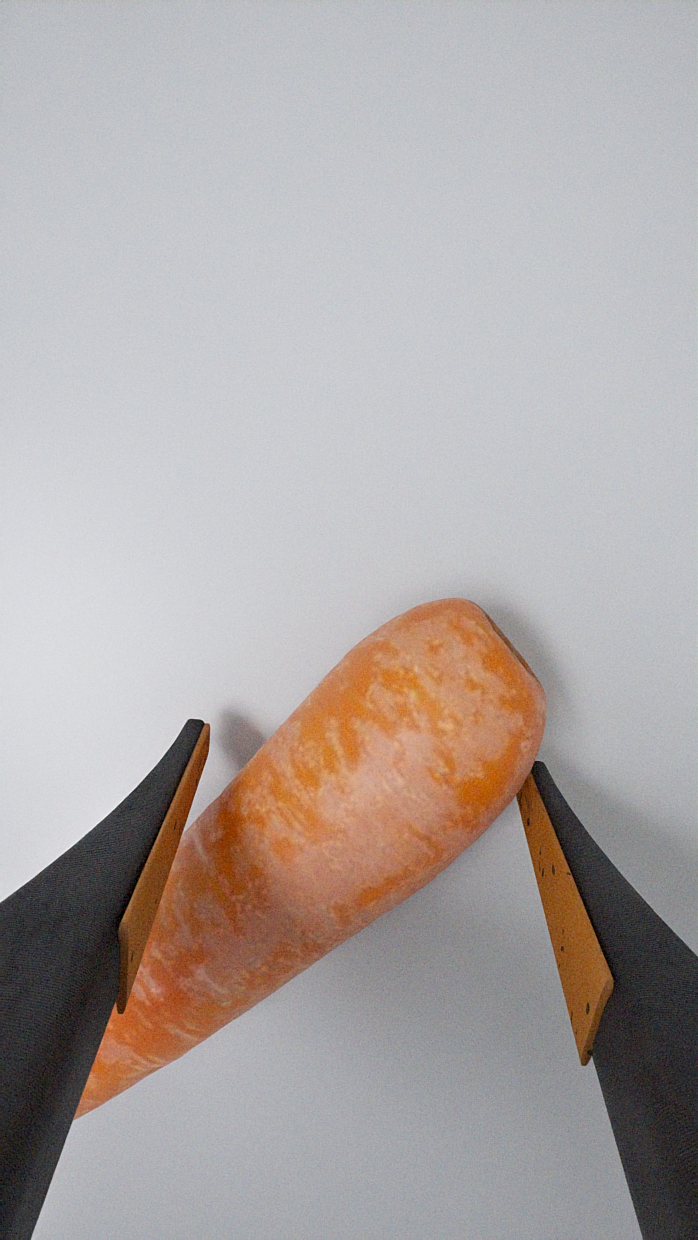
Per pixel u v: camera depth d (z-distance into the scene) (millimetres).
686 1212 82
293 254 173
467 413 174
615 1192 174
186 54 173
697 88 174
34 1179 80
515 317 174
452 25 174
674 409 174
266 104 173
